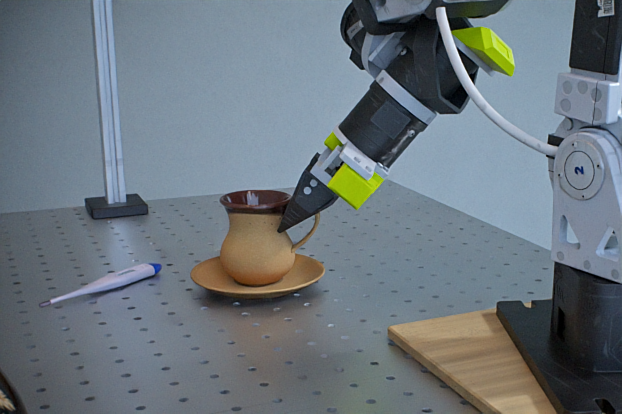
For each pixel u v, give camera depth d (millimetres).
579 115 523
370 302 699
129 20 2486
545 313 627
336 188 635
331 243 861
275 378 559
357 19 717
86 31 2442
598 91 509
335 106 2835
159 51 2544
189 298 702
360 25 689
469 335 608
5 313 665
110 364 577
